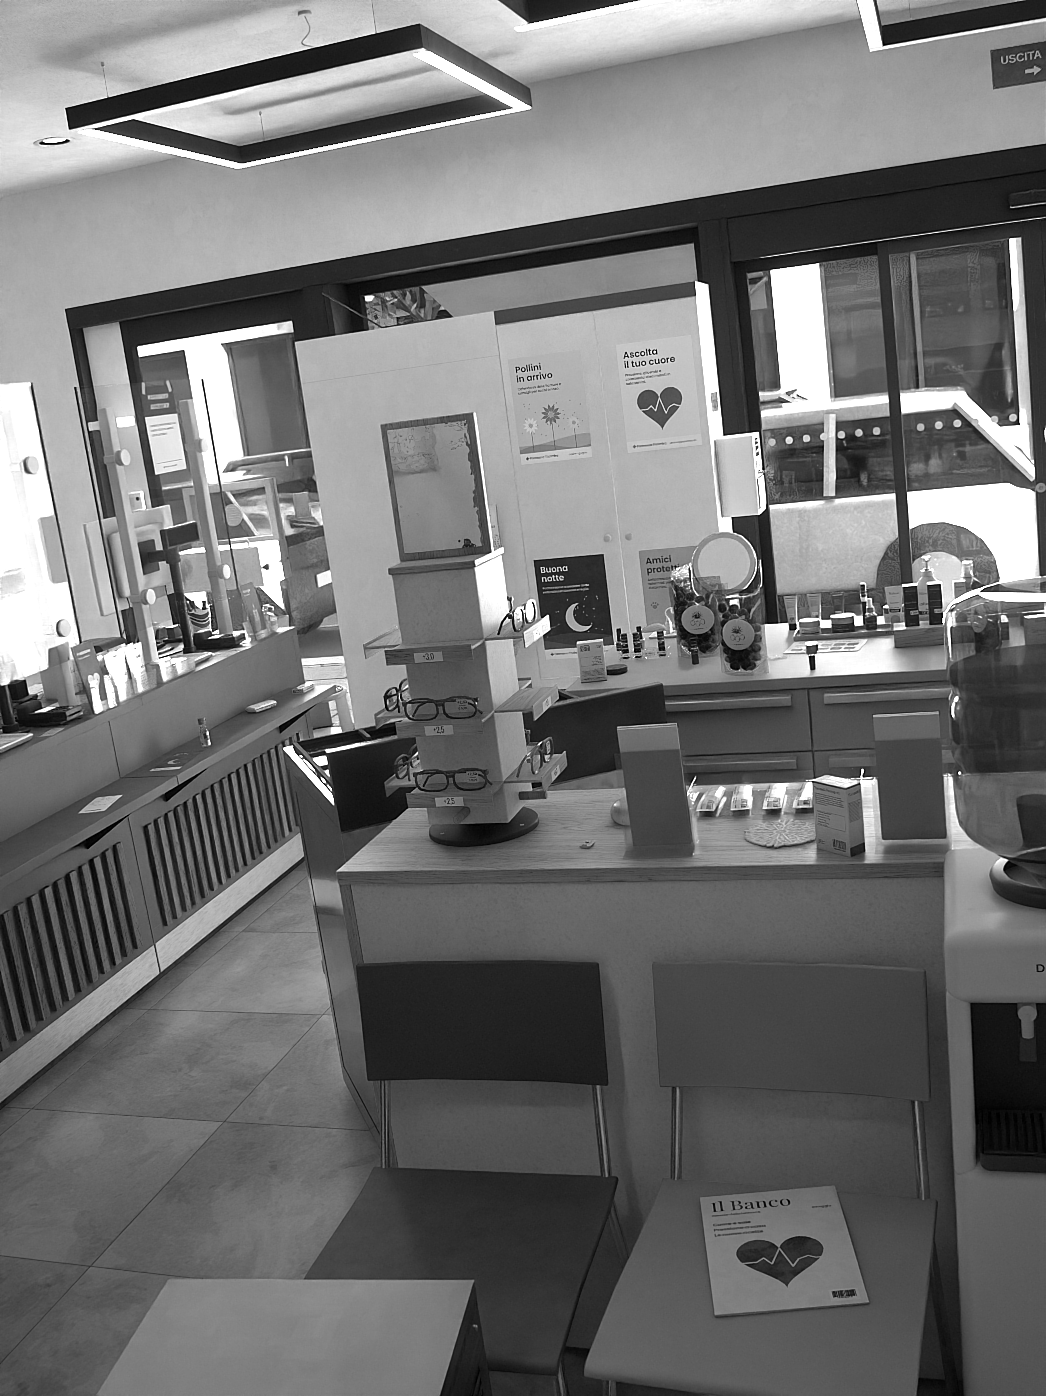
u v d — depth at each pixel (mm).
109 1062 3850
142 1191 3156
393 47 4217
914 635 3653
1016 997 1674
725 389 5826
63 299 6675
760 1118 2197
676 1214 2076
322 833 3067
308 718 5335
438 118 5381
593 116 5713
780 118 5495
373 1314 1662
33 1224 3069
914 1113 2022
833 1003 2056
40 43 4228
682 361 5517
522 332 5684
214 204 6316
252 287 6350
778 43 5425
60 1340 2644
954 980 1694
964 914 1733
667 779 2178
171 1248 2915
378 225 6109
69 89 4831
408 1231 2119
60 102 4994
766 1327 1794
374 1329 1634
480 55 5176
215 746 4376
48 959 3734
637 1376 1754
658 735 2154
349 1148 3236
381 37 4220
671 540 5716
